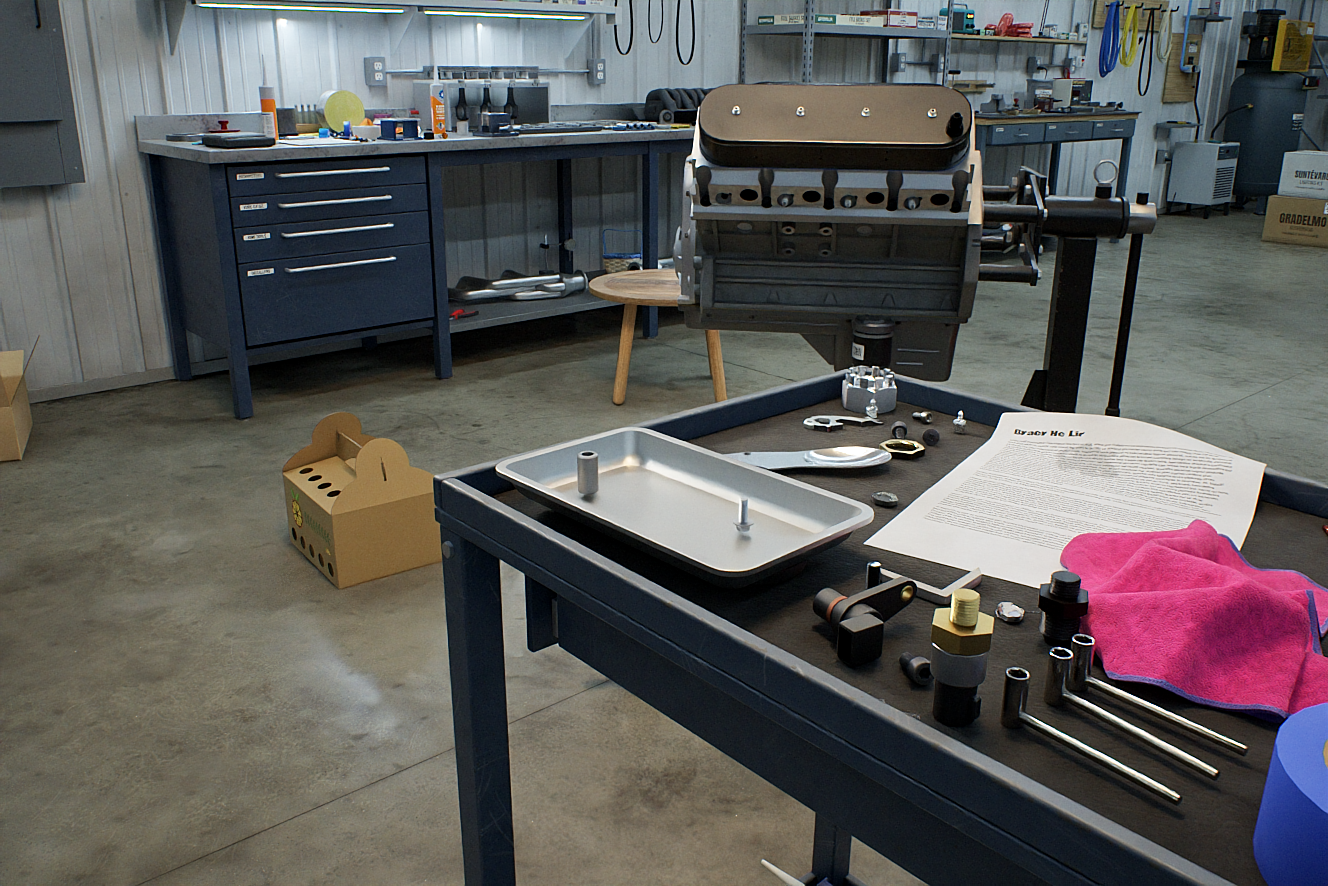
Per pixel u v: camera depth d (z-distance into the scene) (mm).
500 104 4963
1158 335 5062
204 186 3659
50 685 2146
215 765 1903
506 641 2327
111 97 3907
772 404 982
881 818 572
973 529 740
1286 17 10215
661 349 4763
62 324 3987
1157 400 4053
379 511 2561
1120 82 8517
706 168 1939
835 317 2120
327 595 2526
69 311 3975
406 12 4371
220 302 3774
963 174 1873
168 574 2626
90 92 3858
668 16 5460
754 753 642
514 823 1763
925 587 644
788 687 531
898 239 2025
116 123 3939
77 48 3796
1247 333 5113
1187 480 806
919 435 933
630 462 832
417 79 4666
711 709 665
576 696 2124
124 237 4037
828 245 2070
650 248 4797
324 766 1904
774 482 744
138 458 3410
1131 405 3991
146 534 2852
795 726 533
